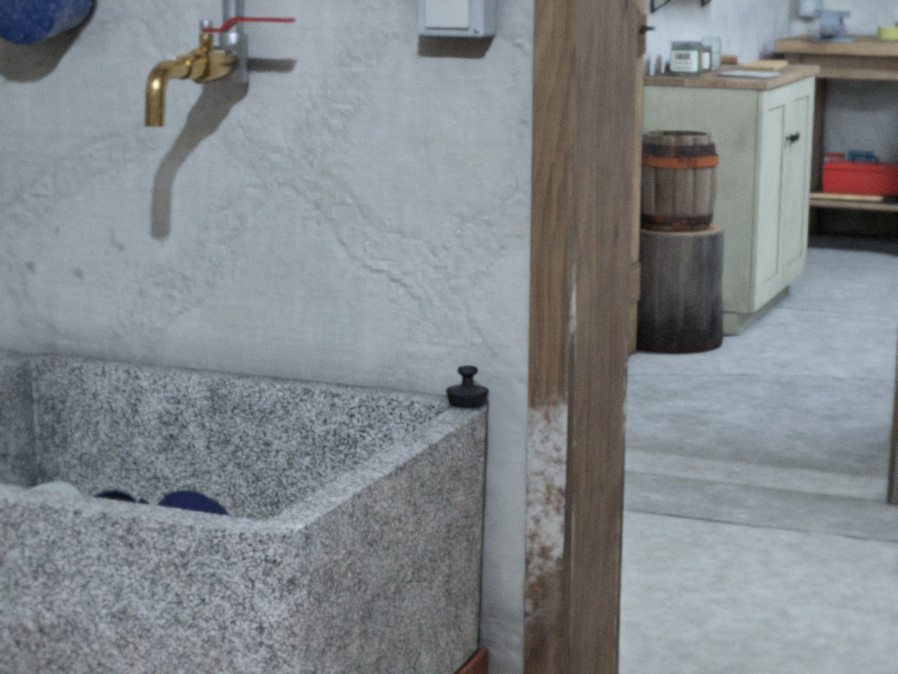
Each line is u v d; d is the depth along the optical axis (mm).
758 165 5893
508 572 1981
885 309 6486
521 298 1913
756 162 5893
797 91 6340
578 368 1929
